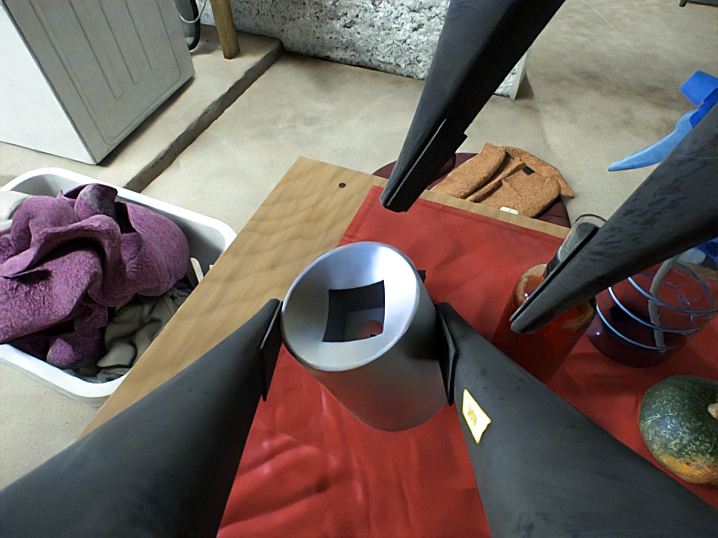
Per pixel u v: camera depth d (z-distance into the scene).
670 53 2.300
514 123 1.984
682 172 0.097
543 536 0.065
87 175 1.746
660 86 2.125
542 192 1.660
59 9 1.450
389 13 2.041
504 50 0.130
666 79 2.159
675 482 0.073
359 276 0.140
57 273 0.904
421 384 0.132
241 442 0.097
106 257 0.947
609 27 2.481
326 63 2.335
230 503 0.326
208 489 0.077
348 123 2.018
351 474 0.334
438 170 0.148
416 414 0.141
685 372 0.376
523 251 0.459
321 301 0.139
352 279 0.140
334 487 0.330
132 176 1.740
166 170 1.859
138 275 0.974
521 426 0.084
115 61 1.698
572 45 2.375
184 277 1.244
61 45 1.487
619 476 0.072
